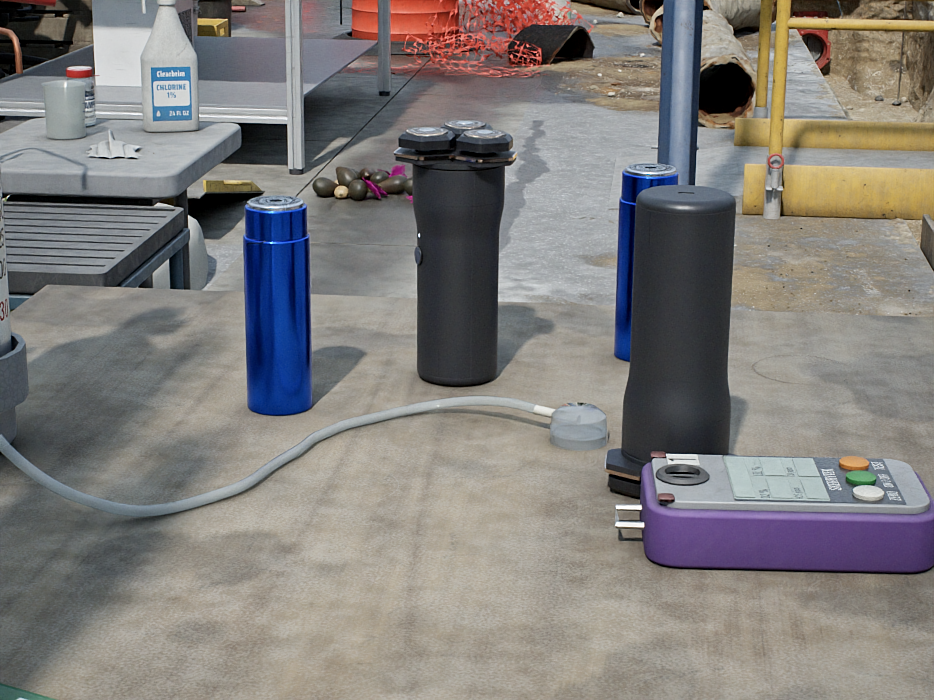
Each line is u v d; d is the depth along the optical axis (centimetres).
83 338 125.8
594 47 927.3
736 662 78.8
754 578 87.5
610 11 1143.5
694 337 94.5
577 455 103.9
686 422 95.5
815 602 84.9
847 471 91.9
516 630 81.7
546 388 115.9
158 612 83.2
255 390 110.1
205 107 625.2
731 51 730.1
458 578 87.1
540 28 907.1
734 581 87.1
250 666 78.0
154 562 88.7
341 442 105.7
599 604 84.4
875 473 91.6
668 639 80.9
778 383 117.3
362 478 100.0
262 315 108.4
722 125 725.3
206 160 306.2
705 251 93.3
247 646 79.9
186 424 108.5
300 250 107.9
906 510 87.5
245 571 87.7
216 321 130.3
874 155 639.3
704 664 78.6
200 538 91.6
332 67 715.7
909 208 565.9
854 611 84.0
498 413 111.0
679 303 94.0
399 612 83.4
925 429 108.8
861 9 1581.5
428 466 101.9
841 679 77.4
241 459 102.8
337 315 132.1
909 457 104.1
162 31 317.6
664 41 461.1
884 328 130.1
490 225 113.5
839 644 80.6
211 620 82.4
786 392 115.5
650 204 93.5
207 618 82.6
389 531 92.7
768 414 111.3
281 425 108.5
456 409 111.7
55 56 855.0
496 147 111.0
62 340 125.3
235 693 75.6
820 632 81.8
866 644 80.6
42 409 111.0
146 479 99.6
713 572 88.1
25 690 75.4
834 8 1595.6
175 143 311.9
